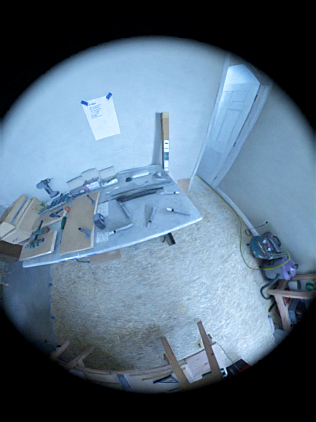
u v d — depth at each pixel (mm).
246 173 916
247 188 986
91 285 715
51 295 502
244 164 888
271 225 689
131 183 602
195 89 247
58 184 534
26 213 335
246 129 553
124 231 387
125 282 779
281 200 503
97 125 350
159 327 485
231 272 755
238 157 933
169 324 502
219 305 554
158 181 608
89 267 841
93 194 526
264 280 560
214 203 1430
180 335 412
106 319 502
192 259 916
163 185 566
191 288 723
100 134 409
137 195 496
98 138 427
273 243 535
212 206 1387
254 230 989
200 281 757
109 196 530
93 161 554
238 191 1174
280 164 392
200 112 411
